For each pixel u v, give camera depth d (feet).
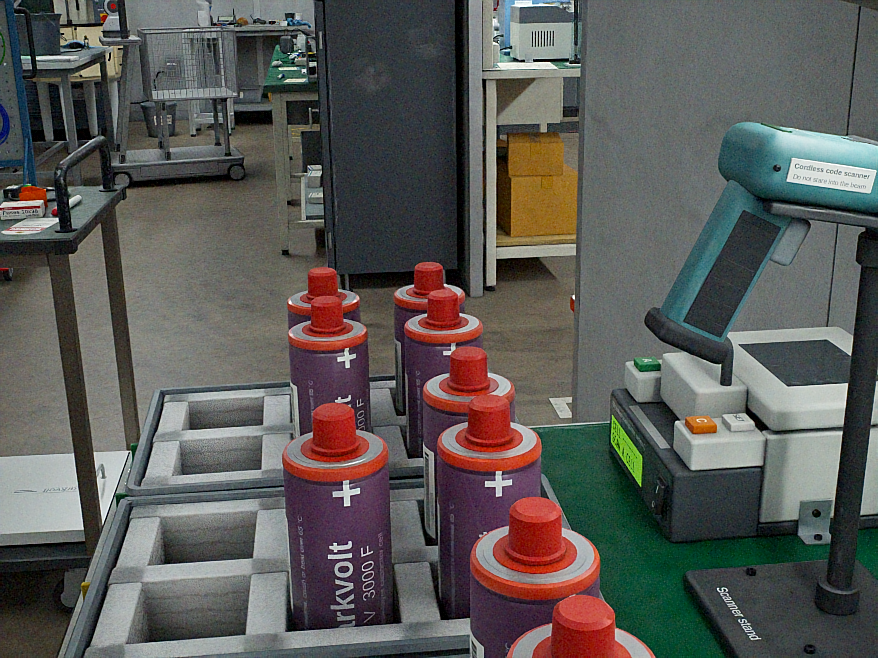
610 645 1.343
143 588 2.172
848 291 4.012
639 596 2.478
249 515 2.453
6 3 15.218
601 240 7.415
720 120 5.167
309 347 2.593
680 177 5.767
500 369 11.374
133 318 13.260
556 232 14.426
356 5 12.912
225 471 2.870
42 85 25.285
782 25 4.447
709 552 2.659
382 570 2.031
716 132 5.226
